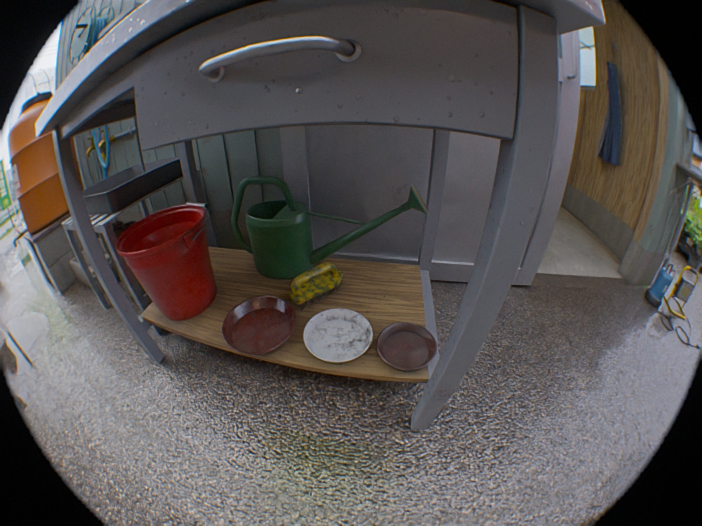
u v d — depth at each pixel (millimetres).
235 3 134
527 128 161
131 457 324
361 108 185
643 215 727
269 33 156
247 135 842
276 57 168
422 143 739
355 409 561
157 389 538
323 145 796
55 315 660
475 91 160
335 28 150
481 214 825
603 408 388
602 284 887
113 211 528
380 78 170
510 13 111
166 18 114
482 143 697
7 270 873
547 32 107
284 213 661
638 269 777
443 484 367
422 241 737
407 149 759
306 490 372
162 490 283
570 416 420
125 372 554
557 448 355
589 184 1415
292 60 169
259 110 196
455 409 537
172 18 119
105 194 495
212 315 588
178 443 414
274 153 868
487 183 763
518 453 387
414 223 891
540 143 164
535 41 117
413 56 155
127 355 613
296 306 629
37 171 552
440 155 595
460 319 308
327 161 824
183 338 725
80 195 335
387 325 573
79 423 319
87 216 364
